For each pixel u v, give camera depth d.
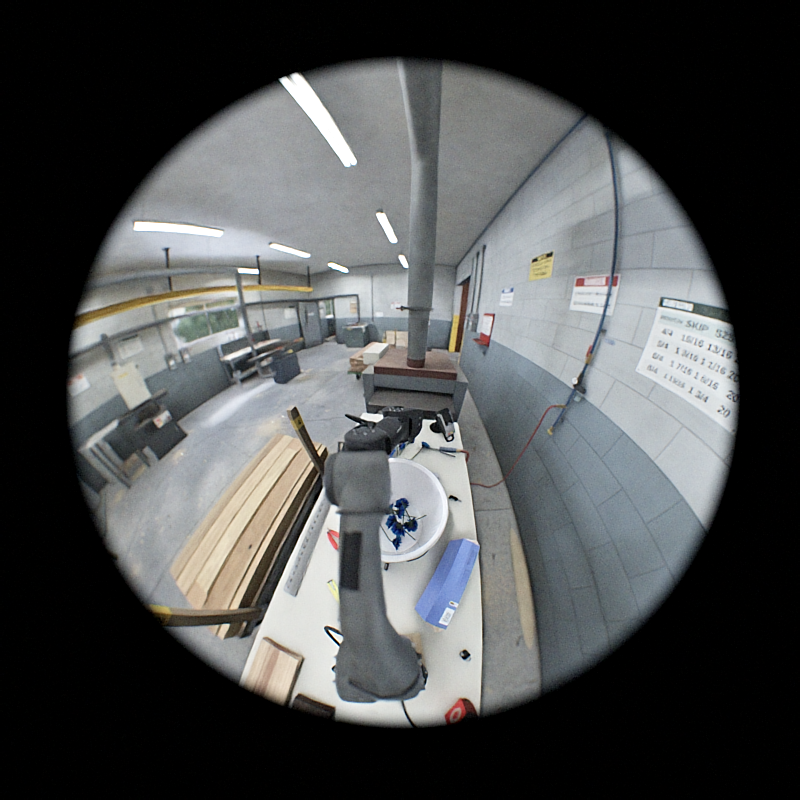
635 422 0.274
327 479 0.130
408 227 2.195
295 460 1.038
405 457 0.740
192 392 1.878
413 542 0.399
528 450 1.107
